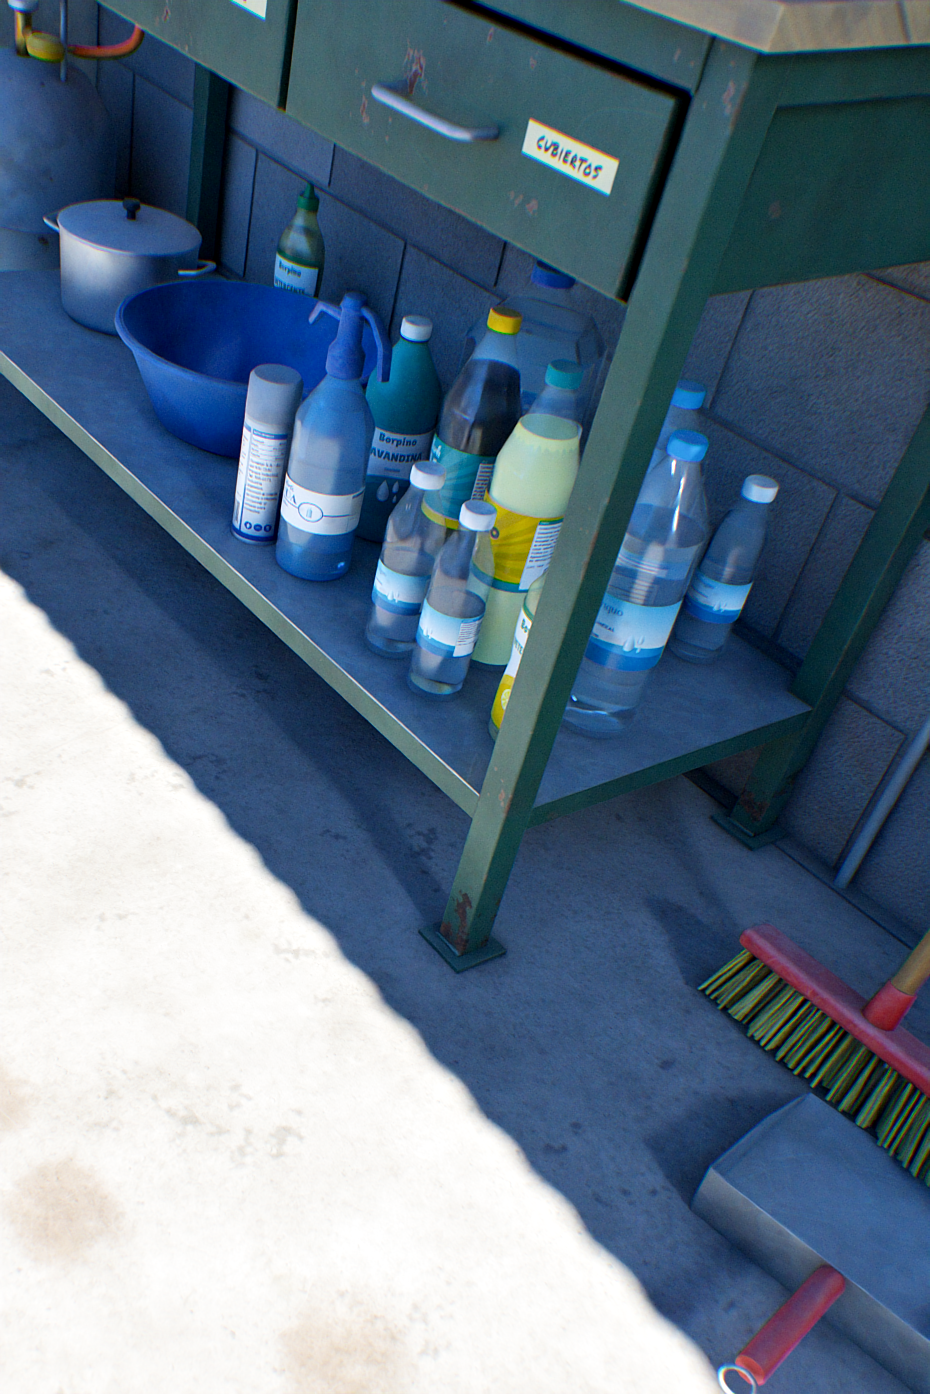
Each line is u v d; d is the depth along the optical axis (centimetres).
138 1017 134.3
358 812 163.9
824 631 154.2
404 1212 121.6
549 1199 125.0
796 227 112.6
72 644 182.5
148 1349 108.7
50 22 247.9
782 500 160.7
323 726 176.5
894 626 153.4
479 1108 131.8
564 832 166.7
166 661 182.7
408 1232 120.1
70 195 230.3
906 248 122.5
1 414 231.2
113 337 211.3
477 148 113.9
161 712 173.7
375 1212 121.1
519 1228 122.1
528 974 146.8
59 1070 128.0
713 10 90.5
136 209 208.0
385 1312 114.0
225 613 194.1
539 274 158.6
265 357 203.8
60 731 167.7
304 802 163.9
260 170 224.9
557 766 142.2
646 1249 122.5
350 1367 110.0
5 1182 118.2
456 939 146.2
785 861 168.4
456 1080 134.0
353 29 122.4
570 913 155.4
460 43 112.7
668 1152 131.2
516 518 142.3
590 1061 138.5
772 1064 142.0
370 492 170.0
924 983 155.0
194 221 234.5
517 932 151.7
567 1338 114.8
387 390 162.2
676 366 107.0
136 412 192.7
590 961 149.8
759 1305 120.1
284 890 151.4
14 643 180.7
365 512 171.9
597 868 162.3
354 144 125.9
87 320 210.8
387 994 141.5
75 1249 114.3
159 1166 121.5
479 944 147.2
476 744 143.2
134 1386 106.3
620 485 112.0
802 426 156.2
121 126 255.6
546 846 164.1
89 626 186.4
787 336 154.9
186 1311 111.5
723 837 170.4
